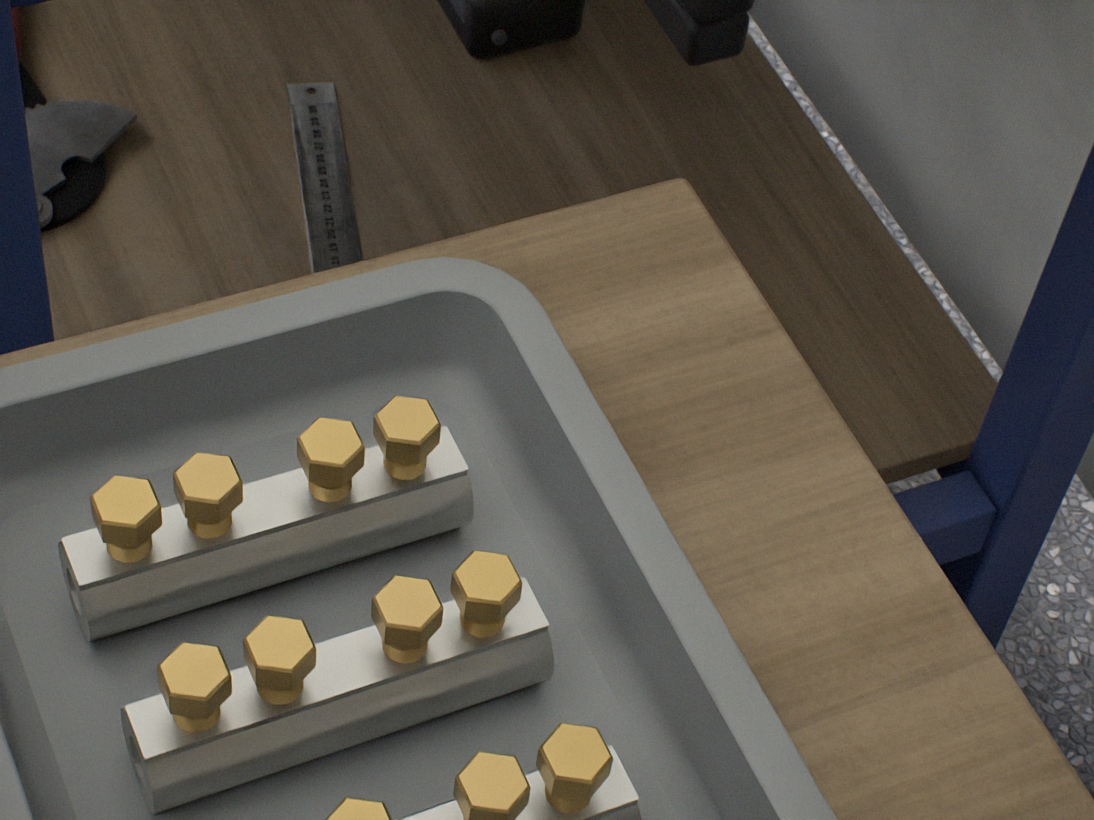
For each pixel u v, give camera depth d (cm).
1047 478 119.6
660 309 58.2
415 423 49.7
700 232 60.0
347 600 51.3
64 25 135.6
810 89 158.4
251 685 47.0
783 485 55.0
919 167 147.5
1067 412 114.8
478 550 52.5
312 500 50.1
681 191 60.9
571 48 138.4
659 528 50.1
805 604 52.8
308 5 138.7
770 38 161.9
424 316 54.4
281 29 137.1
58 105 129.5
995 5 134.6
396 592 46.8
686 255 59.5
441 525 51.5
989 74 137.0
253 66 134.9
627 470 51.0
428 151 131.8
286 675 45.6
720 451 55.4
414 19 138.8
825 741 50.5
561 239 59.4
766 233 130.0
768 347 57.7
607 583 51.1
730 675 47.8
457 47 137.6
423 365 55.3
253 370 53.2
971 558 125.5
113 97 132.3
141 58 134.5
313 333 53.2
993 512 121.2
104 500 47.7
